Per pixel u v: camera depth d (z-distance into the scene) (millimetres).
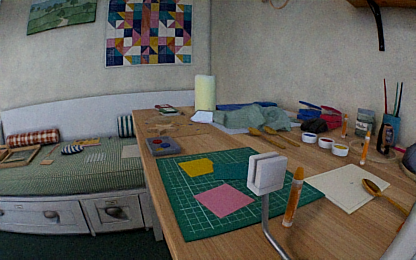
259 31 1063
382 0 331
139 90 1587
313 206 224
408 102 382
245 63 1249
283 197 244
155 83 1622
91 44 1330
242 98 1336
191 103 1740
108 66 1424
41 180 811
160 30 1498
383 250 120
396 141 409
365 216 183
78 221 936
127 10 1345
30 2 936
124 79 1516
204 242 178
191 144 454
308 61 783
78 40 1274
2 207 692
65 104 1334
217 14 1504
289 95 932
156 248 992
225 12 1381
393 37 379
